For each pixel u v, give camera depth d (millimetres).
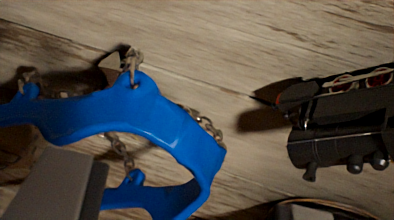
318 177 359
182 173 420
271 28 264
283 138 336
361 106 243
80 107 265
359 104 245
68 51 338
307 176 255
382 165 234
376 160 235
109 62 315
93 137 421
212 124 319
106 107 258
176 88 331
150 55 313
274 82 296
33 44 344
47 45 340
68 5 301
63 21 315
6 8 323
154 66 324
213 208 452
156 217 309
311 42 263
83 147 441
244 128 341
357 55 259
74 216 57
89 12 300
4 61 373
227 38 280
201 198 282
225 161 383
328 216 69
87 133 254
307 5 245
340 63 267
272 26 263
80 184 61
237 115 333
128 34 304
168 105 260
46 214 56
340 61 266
